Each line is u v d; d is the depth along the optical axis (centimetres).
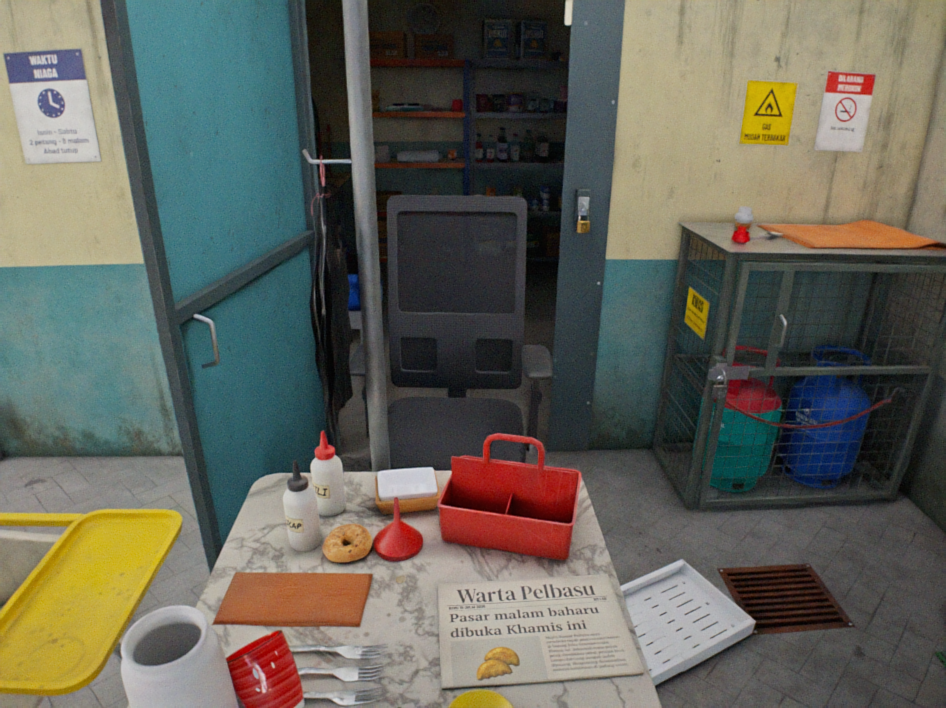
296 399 230.7
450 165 539.4
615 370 269.3
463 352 222.3
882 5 214.0
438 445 192.7
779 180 239.1
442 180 587.7
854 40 218.8
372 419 133.8
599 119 227.2
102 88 215.5
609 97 224.2
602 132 229.1
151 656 73.0
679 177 237.4
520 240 211.9
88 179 227.9
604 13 212.7
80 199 230.7
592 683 85.3
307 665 87.8
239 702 81.9
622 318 259.8
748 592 203.3
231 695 72.6
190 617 71.4
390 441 195.1
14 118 217.6
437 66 546.7
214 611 96.8
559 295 254.0
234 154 174.3
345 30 104.3
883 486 251.6
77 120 219.0
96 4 204.4
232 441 183.9
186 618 71.7
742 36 217.5
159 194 141.6
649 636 184.1
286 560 108.1
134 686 64.4
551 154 582.1
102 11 117.4
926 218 235.8
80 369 258.6
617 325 261.0
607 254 248.6
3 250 236.8
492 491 115.7
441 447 191.7
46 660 88.2
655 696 83.1
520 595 100.2
